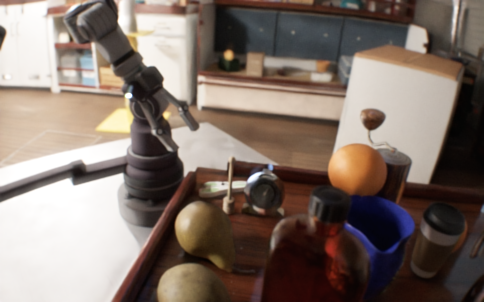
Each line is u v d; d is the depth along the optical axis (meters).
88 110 3.059
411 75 1.835
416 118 1.894
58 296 0.523
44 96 3.381
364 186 0.425
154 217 0.696
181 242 0.461
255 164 0.687
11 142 2.383
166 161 0.684
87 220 0.714
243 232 0.537
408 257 0.502
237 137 2.698
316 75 3.071
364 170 0.422
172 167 0.703
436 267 0.440
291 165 2.314
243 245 0.510
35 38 3.232
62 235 0.664
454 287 0.436
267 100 3.015
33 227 0.674
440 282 0.448
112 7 0.558
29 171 0.876
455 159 2.562
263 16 3.301
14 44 3.295
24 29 3.201
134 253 0.637
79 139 2.496
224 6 3.314
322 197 0.260
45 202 0.759
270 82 2.996
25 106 3.097
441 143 1.844
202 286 0.349
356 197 0.437
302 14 3.243
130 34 2.388
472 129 3.267
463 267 0.473
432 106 1.814
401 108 1.932
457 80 1.708
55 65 3.379
